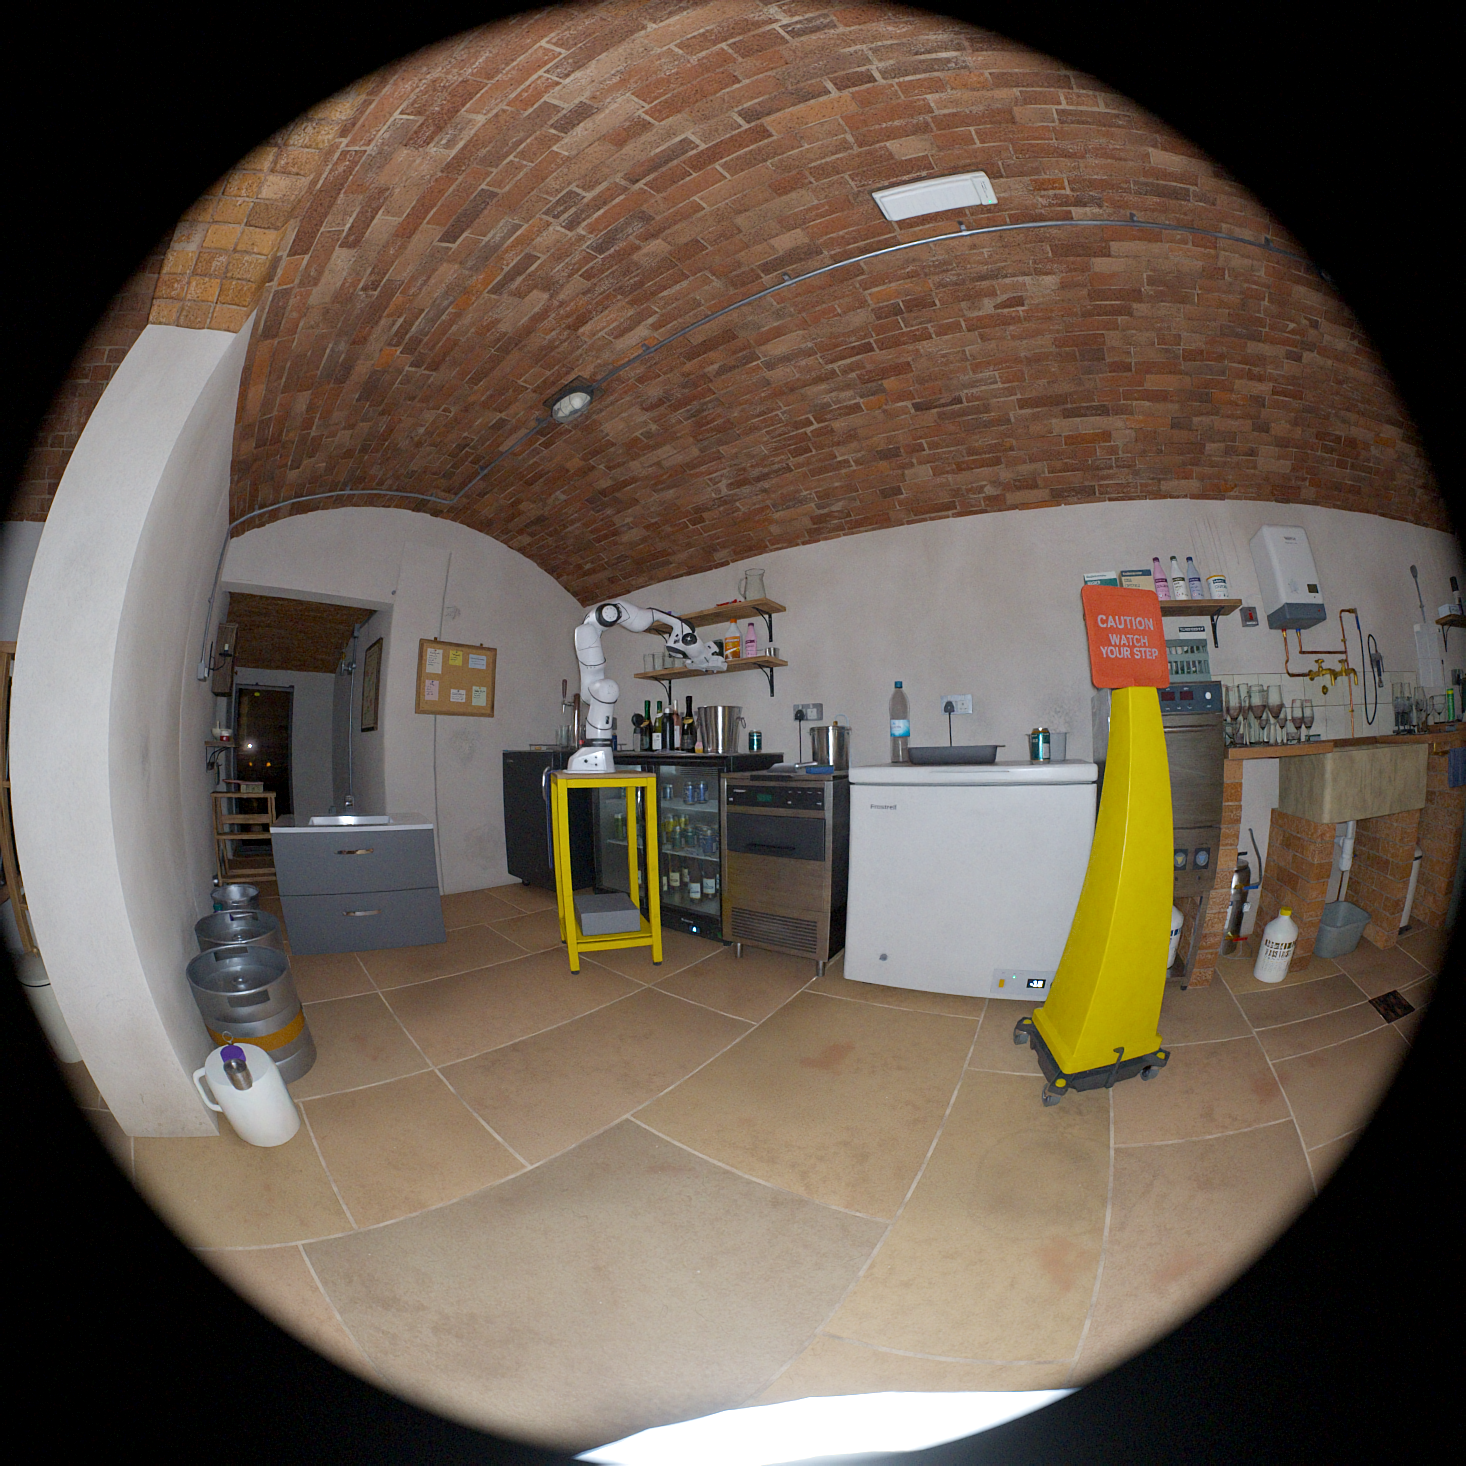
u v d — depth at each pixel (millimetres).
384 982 1343
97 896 237
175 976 470
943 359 1291
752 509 2379
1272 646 1083
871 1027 1305
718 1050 1227
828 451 1924
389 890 1694
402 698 2408
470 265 742
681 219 772
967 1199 513
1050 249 647
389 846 1720
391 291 682
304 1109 547
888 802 1557
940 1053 1091
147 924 391
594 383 1541
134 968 276
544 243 760
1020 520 1831
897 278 981
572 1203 565
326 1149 460
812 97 297
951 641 2051
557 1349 182
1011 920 1282
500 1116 806
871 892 1572
